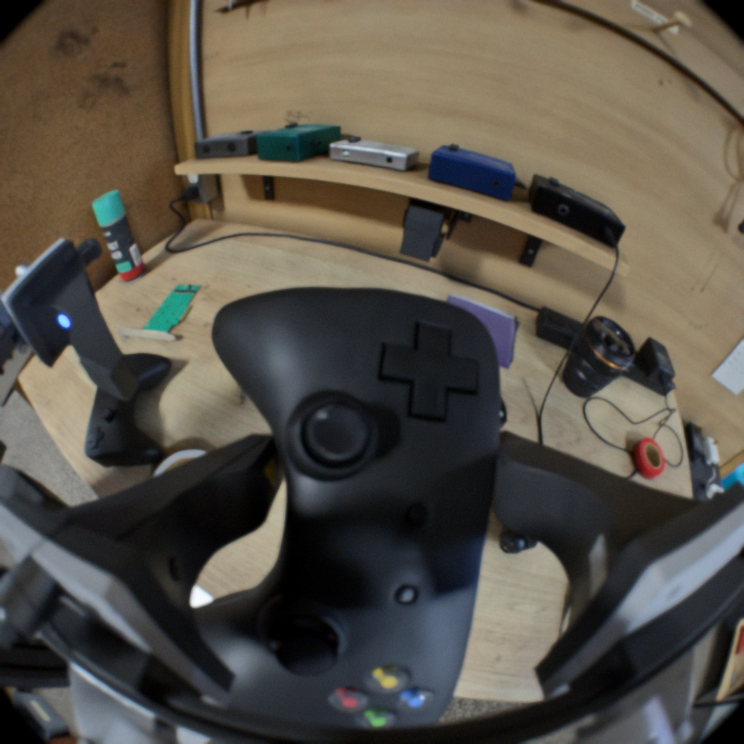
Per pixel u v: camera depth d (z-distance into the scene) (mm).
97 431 251
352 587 64
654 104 178
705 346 375
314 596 63
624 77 176
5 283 259
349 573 66
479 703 592
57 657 95
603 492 53
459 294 516
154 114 410
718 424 449
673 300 370
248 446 85
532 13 165
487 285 546
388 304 91
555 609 216
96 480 256
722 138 129
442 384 83
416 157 363
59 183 293
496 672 179
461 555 69
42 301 73
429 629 61
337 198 529
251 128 457
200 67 352
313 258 553
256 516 76
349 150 350
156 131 445
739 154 120
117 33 166
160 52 297
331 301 90
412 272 545
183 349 393
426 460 76
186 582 51
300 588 64
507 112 310
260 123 445
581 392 385
